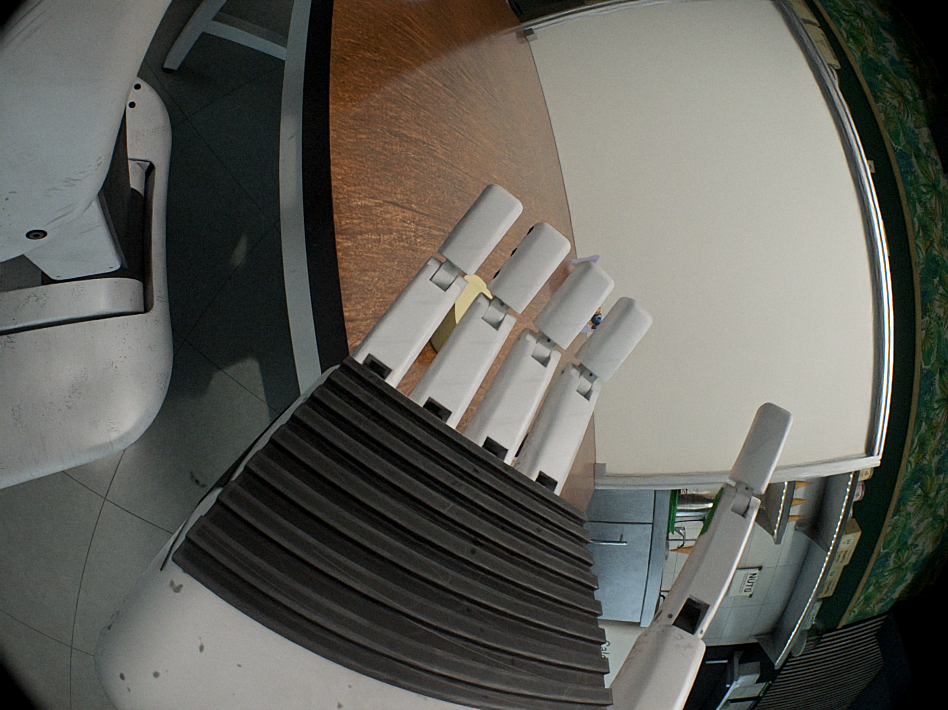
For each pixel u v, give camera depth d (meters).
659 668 0.052
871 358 0.468
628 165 0.709
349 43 0.199
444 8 0.338
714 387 0.684
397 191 0.247
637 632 0.911
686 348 0.708
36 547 0.240
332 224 0.195
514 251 0.114
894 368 0.831
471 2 0.425
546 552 0.068
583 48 0.692
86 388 0.241
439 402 0.098
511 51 0.577
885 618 0.641
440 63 0.317
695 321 0.691
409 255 0.256
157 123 0.298
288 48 0.221
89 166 0.051
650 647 0.060
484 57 0.436
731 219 0.617
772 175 0.547
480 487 0.073
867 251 0.445
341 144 0.199
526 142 0.556
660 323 0.730
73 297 0.223
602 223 0.761
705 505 0.943
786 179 0.531
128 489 0.479
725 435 0.679
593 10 0.629
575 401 0.116
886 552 0.779
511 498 0.074
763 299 0.607
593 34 0.670
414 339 0.101
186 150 0.618
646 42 0.613
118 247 0.224
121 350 0.285
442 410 0.105
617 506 0.926
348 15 0.195
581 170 0.763
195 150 0.641
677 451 0.739
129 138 0.266
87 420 0.238
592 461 0.799
